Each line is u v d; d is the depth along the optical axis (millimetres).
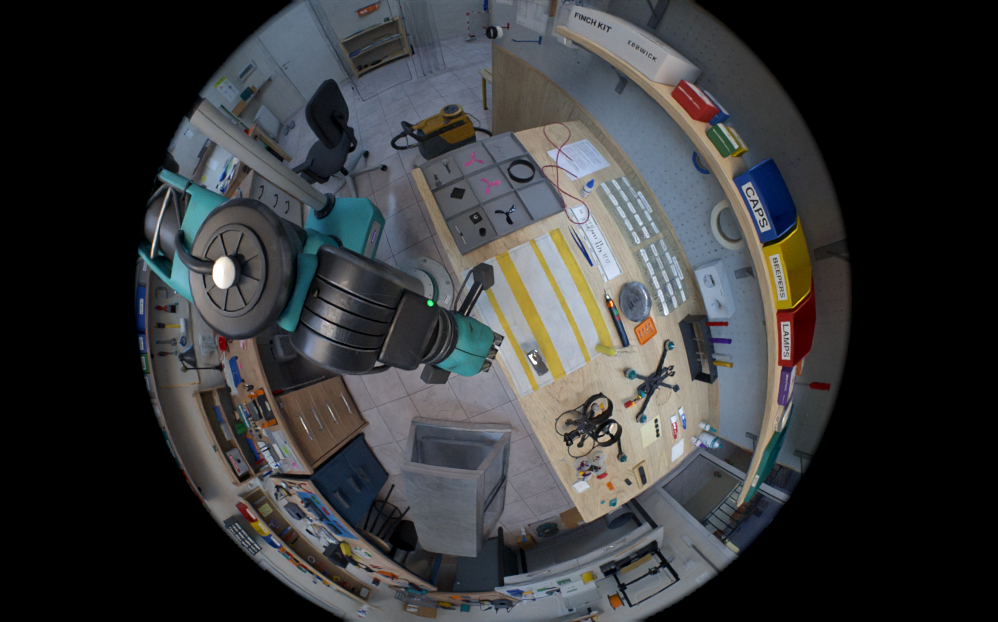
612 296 518
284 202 1153
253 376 598
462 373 225
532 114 802
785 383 104
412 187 1456
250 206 52
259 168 219
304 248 367
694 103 136
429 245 1412
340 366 106
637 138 422
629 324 511
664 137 338
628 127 424
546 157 556
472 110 1539
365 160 1491
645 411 487
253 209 54
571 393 496
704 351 491
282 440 558
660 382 482
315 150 1018
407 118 1537
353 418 1163
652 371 499
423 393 1322
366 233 490
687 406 484
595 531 1055
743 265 280
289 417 674
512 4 278
